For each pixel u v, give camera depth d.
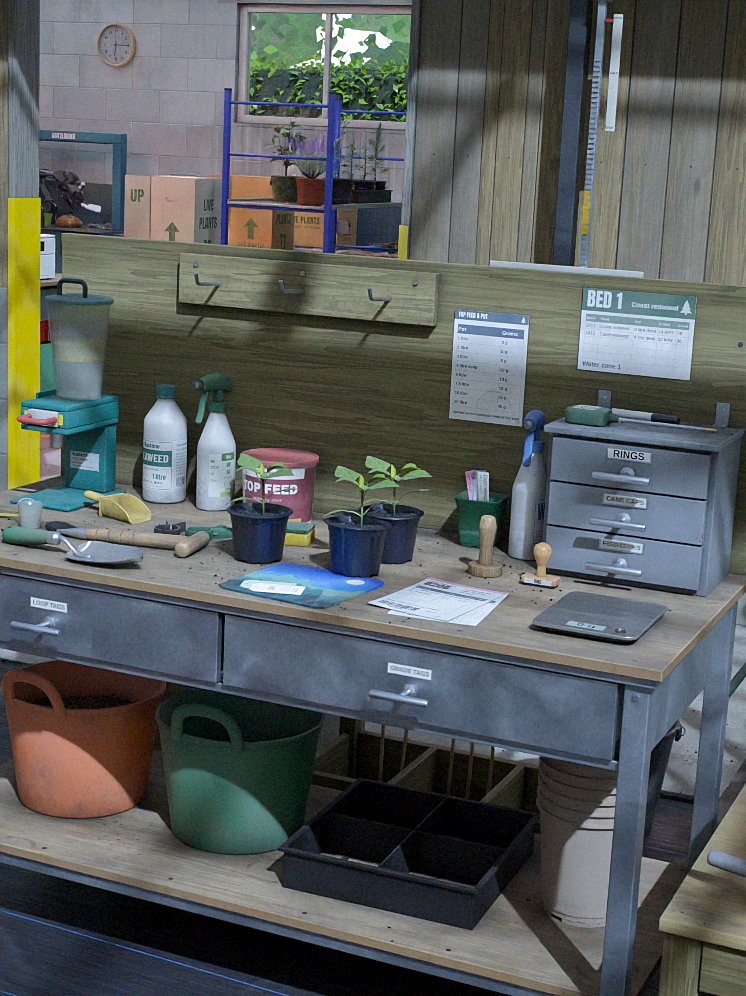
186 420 3.379
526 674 2.554
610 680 2.491
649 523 2.860
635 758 2.507
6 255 6.554
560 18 5.484
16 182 6.471
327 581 2.835
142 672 2.863
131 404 3.500
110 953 3.177
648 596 2.849
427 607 2.712
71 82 12.021
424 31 5.684
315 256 3.264
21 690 3.385
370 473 3.297
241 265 3.309
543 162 5.592
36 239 6.632
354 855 3.133
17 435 6.685
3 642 2.977
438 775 3.725
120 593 2.830
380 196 8.995
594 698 2.515
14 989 3.030
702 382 2.991
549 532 2.938
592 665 2.487
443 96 5.697
